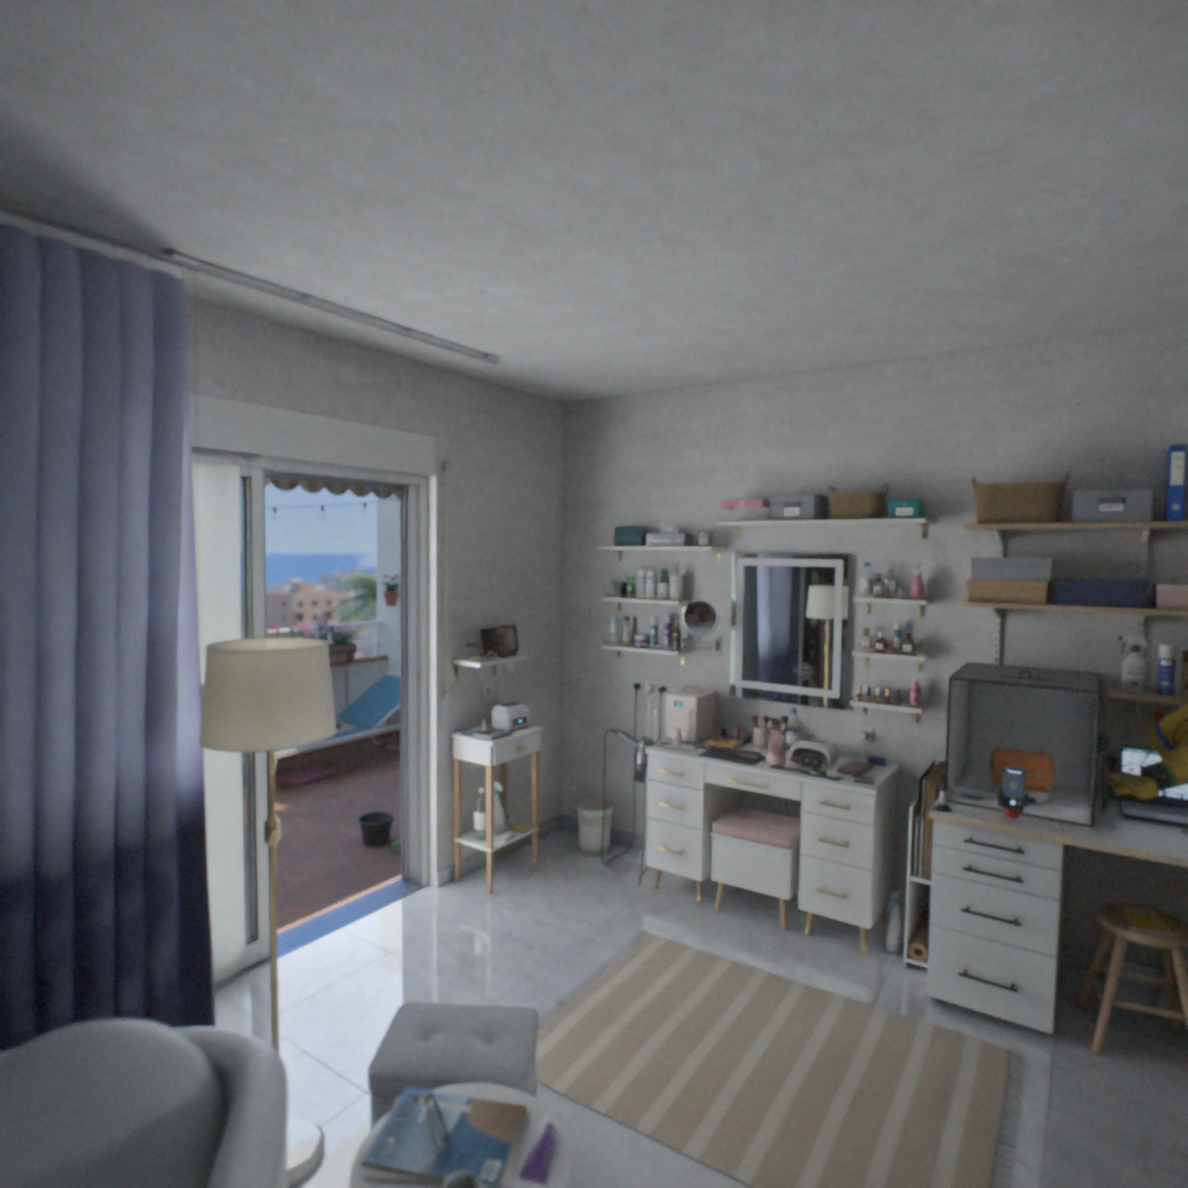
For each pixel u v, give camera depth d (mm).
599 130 1633
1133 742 3025
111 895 2205
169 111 1566
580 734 4642
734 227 2115
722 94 1498
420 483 3764
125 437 2190
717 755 3675
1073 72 1406
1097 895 3113
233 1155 1324
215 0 1244
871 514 3438
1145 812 2785
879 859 3301
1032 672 3048
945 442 3393
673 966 3137
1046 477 3170
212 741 1907
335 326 3087
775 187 1880
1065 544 3139
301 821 4793
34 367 1982
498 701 4226
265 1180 1293
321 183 1879
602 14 1276
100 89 1488
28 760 2012
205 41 1347
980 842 2728
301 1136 2166
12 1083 1435
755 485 3926
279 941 3302
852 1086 2424
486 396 4053
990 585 3118
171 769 2314
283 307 2847
